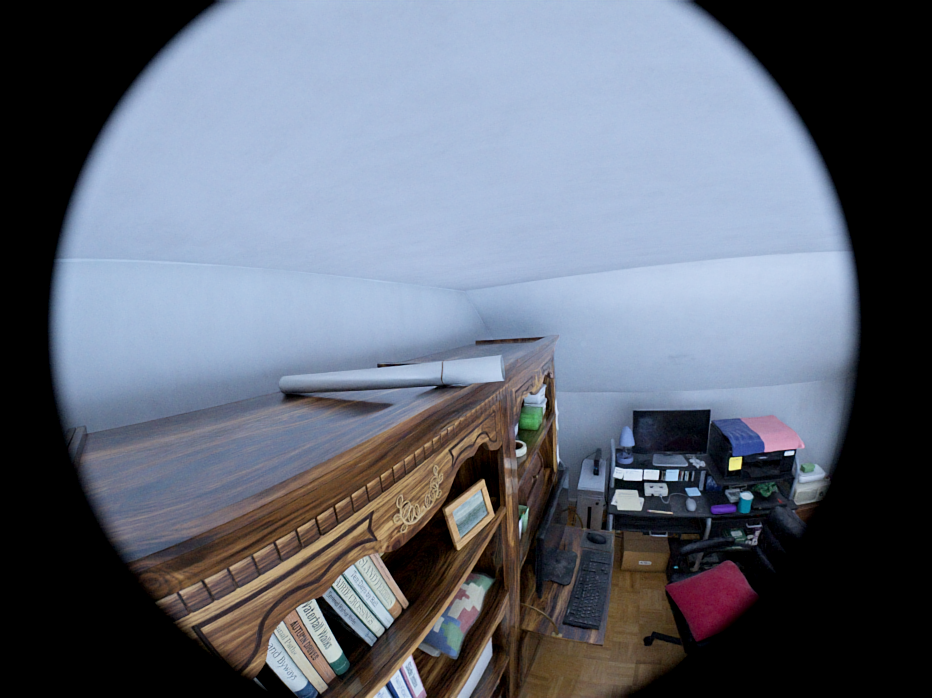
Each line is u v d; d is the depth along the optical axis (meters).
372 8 0.114
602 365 1.991
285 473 0.196
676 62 0.143
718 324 1.345
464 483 0.808
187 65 0.107
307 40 0.127
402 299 1.173
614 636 1.084
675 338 1.546
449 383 0.469
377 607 0.353
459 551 0.557
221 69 0.125
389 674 0.271
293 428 0.362
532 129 0.254
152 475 0.197
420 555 0.551
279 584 0.192
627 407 2.237
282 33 0.115
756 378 1.610
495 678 0.641
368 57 0.153
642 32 0.124
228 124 0.181
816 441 1.358
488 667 0.693
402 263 0.815
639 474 1.556
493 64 0.170
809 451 1.391
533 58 0.163
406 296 1.198
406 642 0.333
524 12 0.123
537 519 1.069
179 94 0.128
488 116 0.233
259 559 0.176
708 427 1.430
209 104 0.151
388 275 0.976
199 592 0.125
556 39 0.144
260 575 0.180
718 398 1.857
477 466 0.781
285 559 0.196
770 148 0.218
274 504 0.179
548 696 0.800
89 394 0.305
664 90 0.179
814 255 0.789
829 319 0.973
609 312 1.531
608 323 1.607
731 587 0.699
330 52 0.141
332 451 0.239
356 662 0.286
